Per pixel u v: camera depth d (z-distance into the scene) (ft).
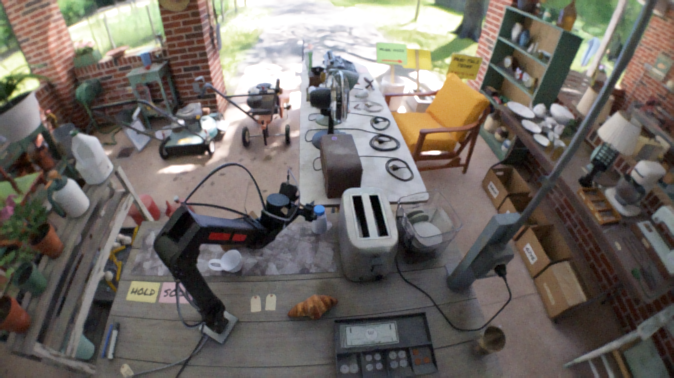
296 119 9.931
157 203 6.836
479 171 8.535
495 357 2.354
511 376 4.332
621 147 4.103
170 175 7.618
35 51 5.873
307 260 3.058
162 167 7.853
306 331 2.522
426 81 13.514
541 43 7.029
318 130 5.178
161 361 2.139
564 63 6.020
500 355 4.642
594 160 4.432
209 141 7.903
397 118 7.718
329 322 2.600
